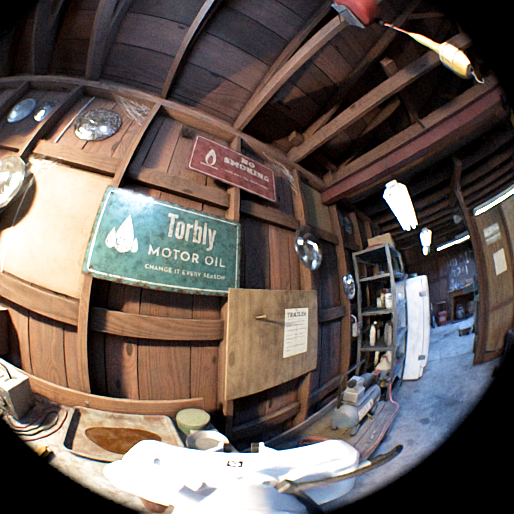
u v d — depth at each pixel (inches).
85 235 22.81
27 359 8.87
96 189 25.89
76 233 21.96
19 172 14.21
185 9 21.94
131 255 23.49
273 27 28.66
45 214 19.13
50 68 19.55
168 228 28.07
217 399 23.75
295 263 46.76
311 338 35.67
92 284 19.38
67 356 14.34
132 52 28.62
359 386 23.84
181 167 37.71
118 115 32.03
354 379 25.58
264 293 33.19
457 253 91.83
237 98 46.21
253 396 27.10
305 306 37.94
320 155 61.28
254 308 30.88
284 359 29.96
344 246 59.63
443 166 68.41
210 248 30.94
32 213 17.48
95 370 16.07
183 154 39.18
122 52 27.53
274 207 49.69
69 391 9.66
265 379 26.22
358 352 45.16
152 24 23.48
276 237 46.01
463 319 53.28
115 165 27.75
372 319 66.80
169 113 39.16
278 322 32.50
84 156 24.51
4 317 8.41
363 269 68.17
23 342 9.84
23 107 15.36
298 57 27.20
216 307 31.39
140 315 23.02
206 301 30.84
